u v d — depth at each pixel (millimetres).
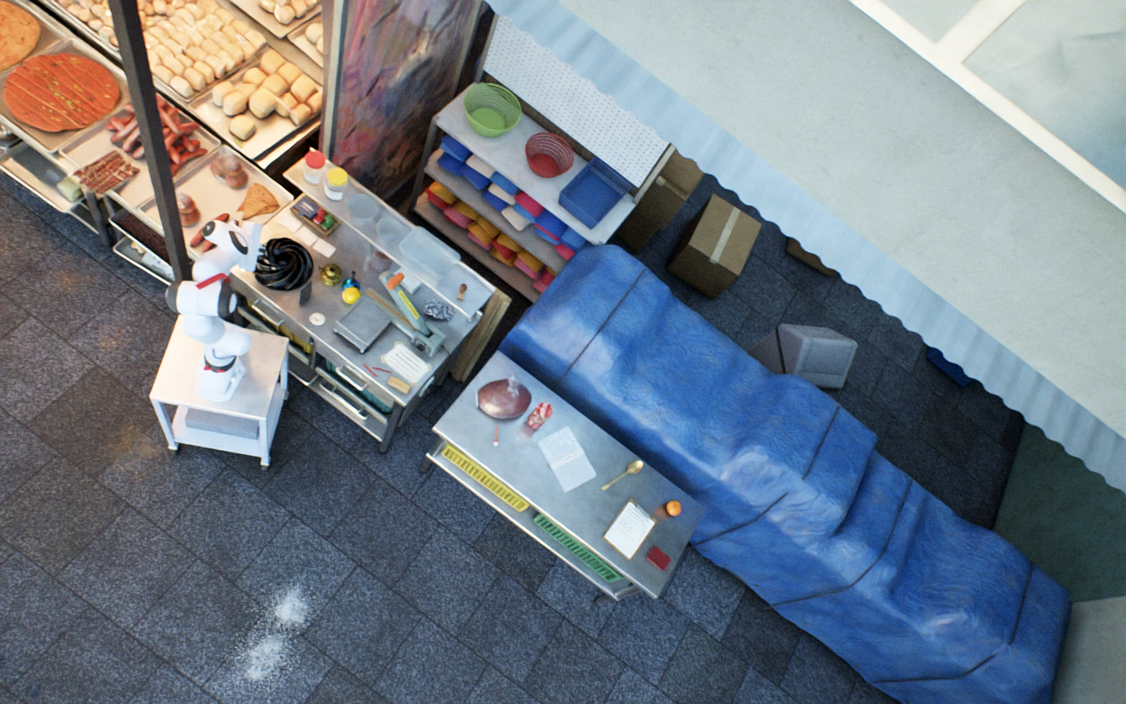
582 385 3830
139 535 3637
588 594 4193
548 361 3829
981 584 3770
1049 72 1421
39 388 3755
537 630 4032
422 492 4134
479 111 4159
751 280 5449
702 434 3837
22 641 3340
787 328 4460
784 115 1832
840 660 4499
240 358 3347
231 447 3728
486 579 4056
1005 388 2352
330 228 3632
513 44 3904
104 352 3914
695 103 1943
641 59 1936
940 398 5564
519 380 3756
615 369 3736
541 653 3992
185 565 3647
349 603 3803
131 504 3679
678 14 1794
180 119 3842
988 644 3707
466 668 3851
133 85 2245
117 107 3764
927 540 3999
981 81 1501
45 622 3392
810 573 3907
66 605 3440
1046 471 5151
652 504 3713
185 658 3499
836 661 4489
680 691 4137
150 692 3408
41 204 4113
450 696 3777
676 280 5240
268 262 3384
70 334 3898
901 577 3850
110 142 3681
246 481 3880
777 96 1807
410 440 4227
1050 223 1669
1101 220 1607
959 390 5654
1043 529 4807
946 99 1603
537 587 4122
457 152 4302
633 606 4244
